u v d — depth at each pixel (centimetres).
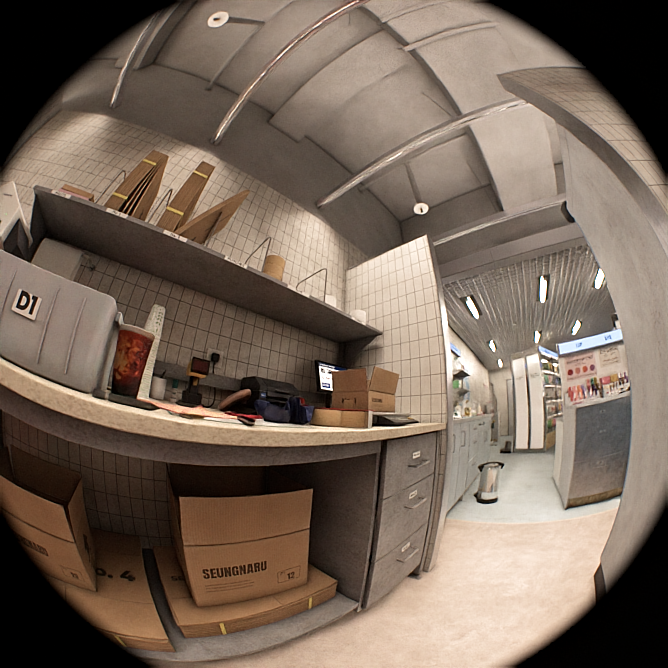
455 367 338.2
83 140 35.5
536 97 24.6
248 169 131.6
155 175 57.5
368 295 163.4
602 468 64.7
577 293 212.7
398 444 70.3
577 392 121.3
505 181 148.7
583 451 85.7
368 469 65.0
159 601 21.3
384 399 92.6
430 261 131.5
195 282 91.3
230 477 73.3
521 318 320.8
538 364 335.1
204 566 33.3
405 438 74.1
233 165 122.4
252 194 131.9
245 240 124.0
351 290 178.1
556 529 61.5
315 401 134.3
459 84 73.6
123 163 64.6
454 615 33.4
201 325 99.1
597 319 259.1
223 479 71.1
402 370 128.1
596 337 123.0
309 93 123.7
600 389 98.5
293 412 62.3
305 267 156.1
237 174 124.3
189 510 37.4
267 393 88.4
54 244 36.8
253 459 37.0
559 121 24.0
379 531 56.1
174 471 59.6
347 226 206.6
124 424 20.9
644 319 23.0
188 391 73.4
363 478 65.1
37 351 14.1
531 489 145.2
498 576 48.7
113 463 55.2
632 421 28.5
